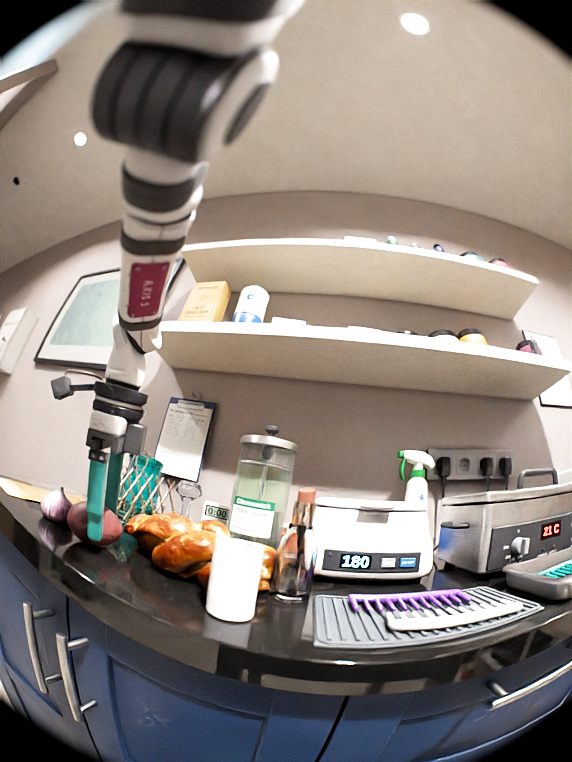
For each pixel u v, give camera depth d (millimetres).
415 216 1125
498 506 292
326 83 689
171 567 224
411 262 713
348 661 110
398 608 199
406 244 1019
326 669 107
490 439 630
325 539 348
